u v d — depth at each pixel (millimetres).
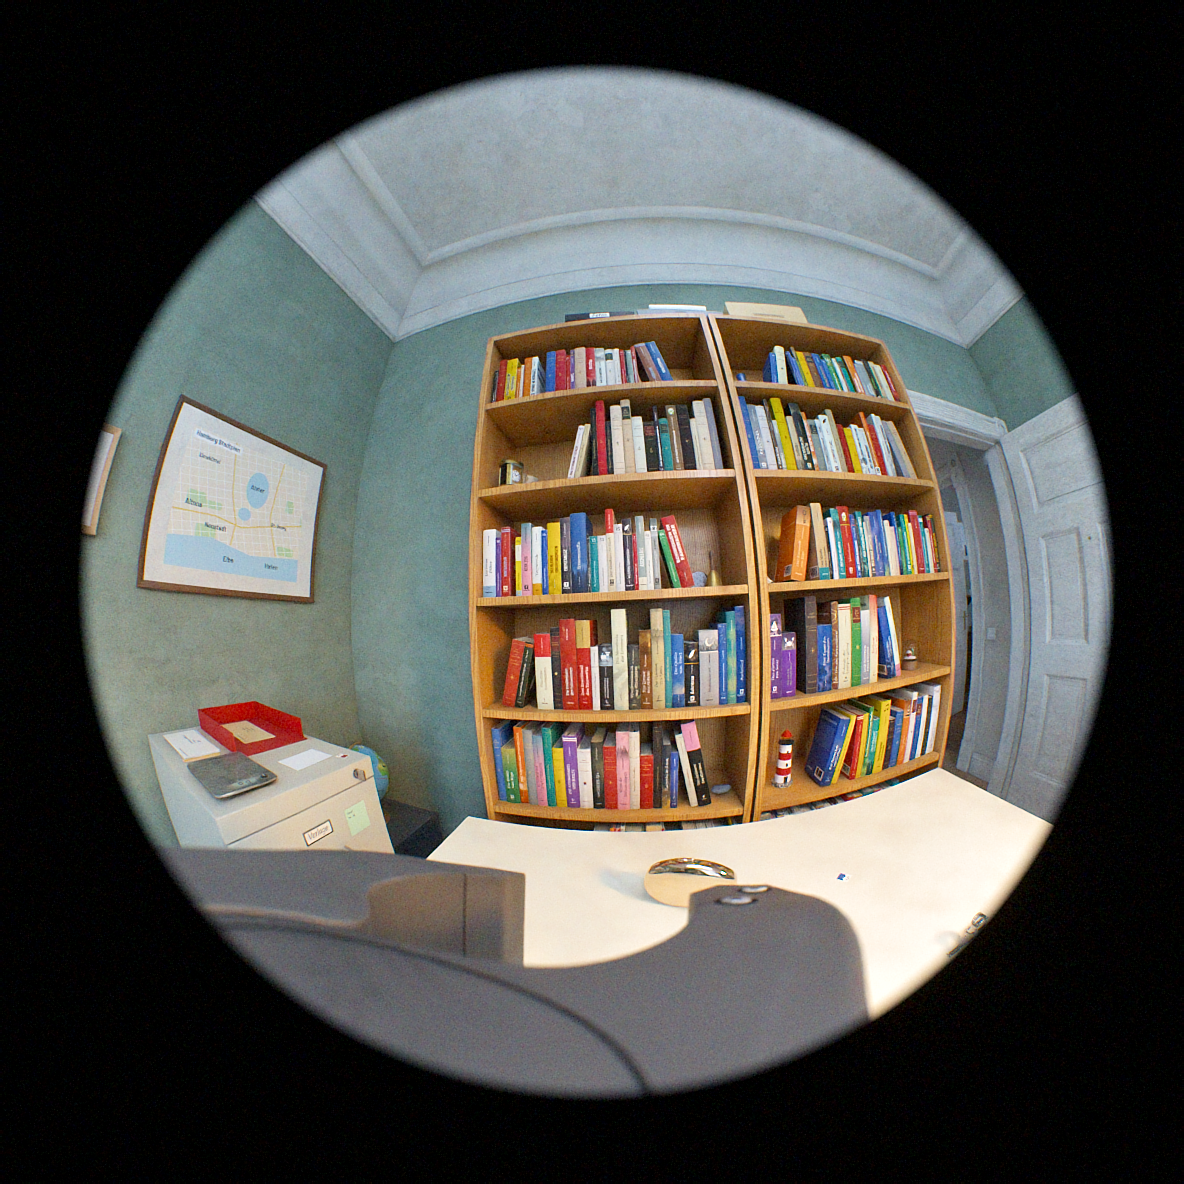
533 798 908
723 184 844
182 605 525
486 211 1030
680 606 1162
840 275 1175
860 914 281
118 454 248
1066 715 500
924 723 748
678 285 1317
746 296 1265
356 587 1389
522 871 580
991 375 915
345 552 1361
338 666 1263
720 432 972
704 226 1155
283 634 974
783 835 615
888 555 826
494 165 737
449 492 1355
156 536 416
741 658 868
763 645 828
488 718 947
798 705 801
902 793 592
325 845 450
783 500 1065
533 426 1140
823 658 834
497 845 676
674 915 427
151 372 276
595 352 1005
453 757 1256
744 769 830
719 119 460
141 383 257
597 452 976
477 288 1467
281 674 936
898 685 754
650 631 910
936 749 715
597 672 917
